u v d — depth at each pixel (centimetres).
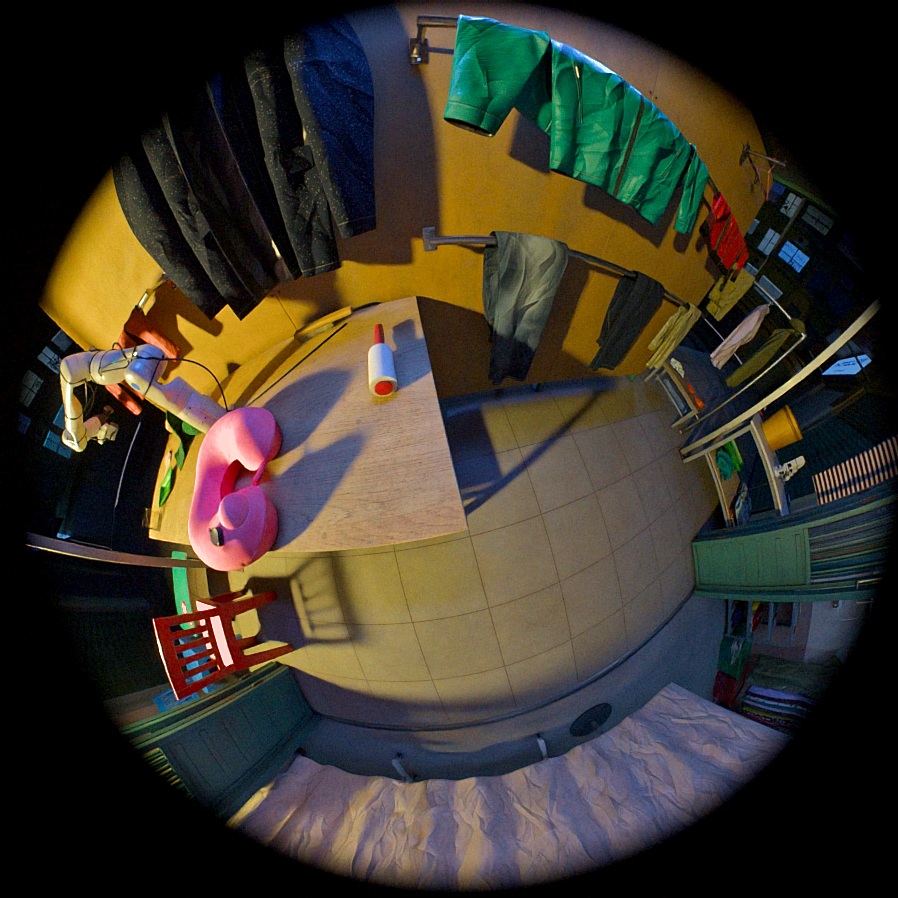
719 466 70.0
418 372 36.7
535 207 28.2
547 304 48.8
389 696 48.4
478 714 44.0
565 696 44.7
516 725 37.3
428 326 65.3
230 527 14.6
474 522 94.0
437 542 89.8
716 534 57.7
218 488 20.7
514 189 23.5
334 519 25.3
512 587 79.9
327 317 42.6
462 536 91.1
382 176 16.6
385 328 43.8
